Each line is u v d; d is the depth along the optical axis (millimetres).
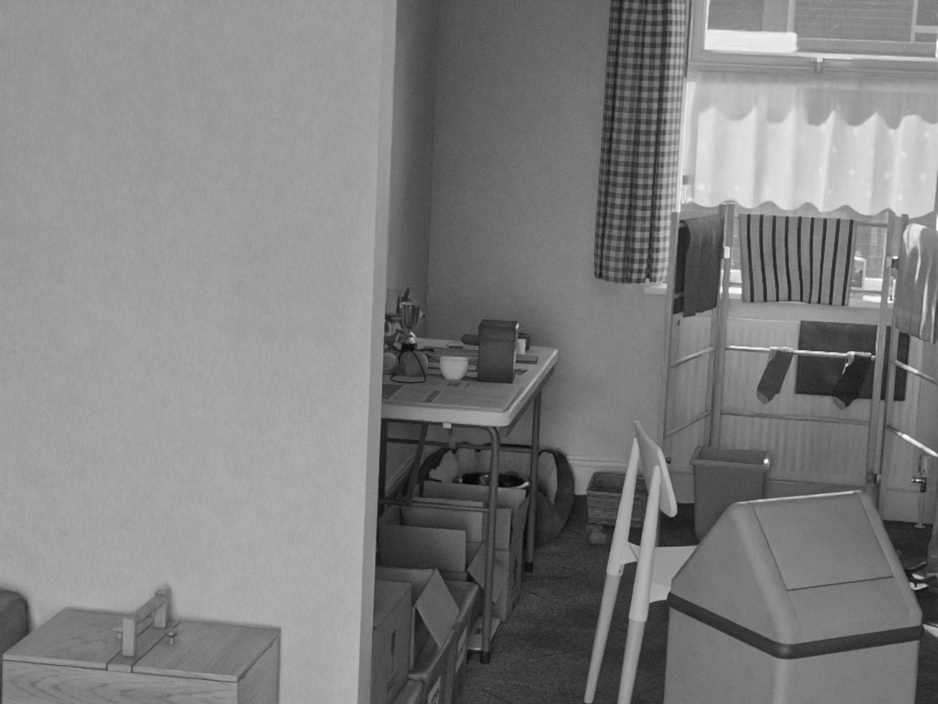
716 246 6468
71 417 3513
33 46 3414
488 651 5023
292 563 3484
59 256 3468
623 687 4274
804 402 6801
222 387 3454
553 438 7071
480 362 5230
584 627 5395
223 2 3342
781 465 6850
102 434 3508
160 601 3399
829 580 3397
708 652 3490
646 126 6653
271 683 3433
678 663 3578
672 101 6681
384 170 3408
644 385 6981
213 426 3468
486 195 6971
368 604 3547
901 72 6770
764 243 6547
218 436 3470
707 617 3477
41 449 3533
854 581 3628
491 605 5004
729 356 6821
